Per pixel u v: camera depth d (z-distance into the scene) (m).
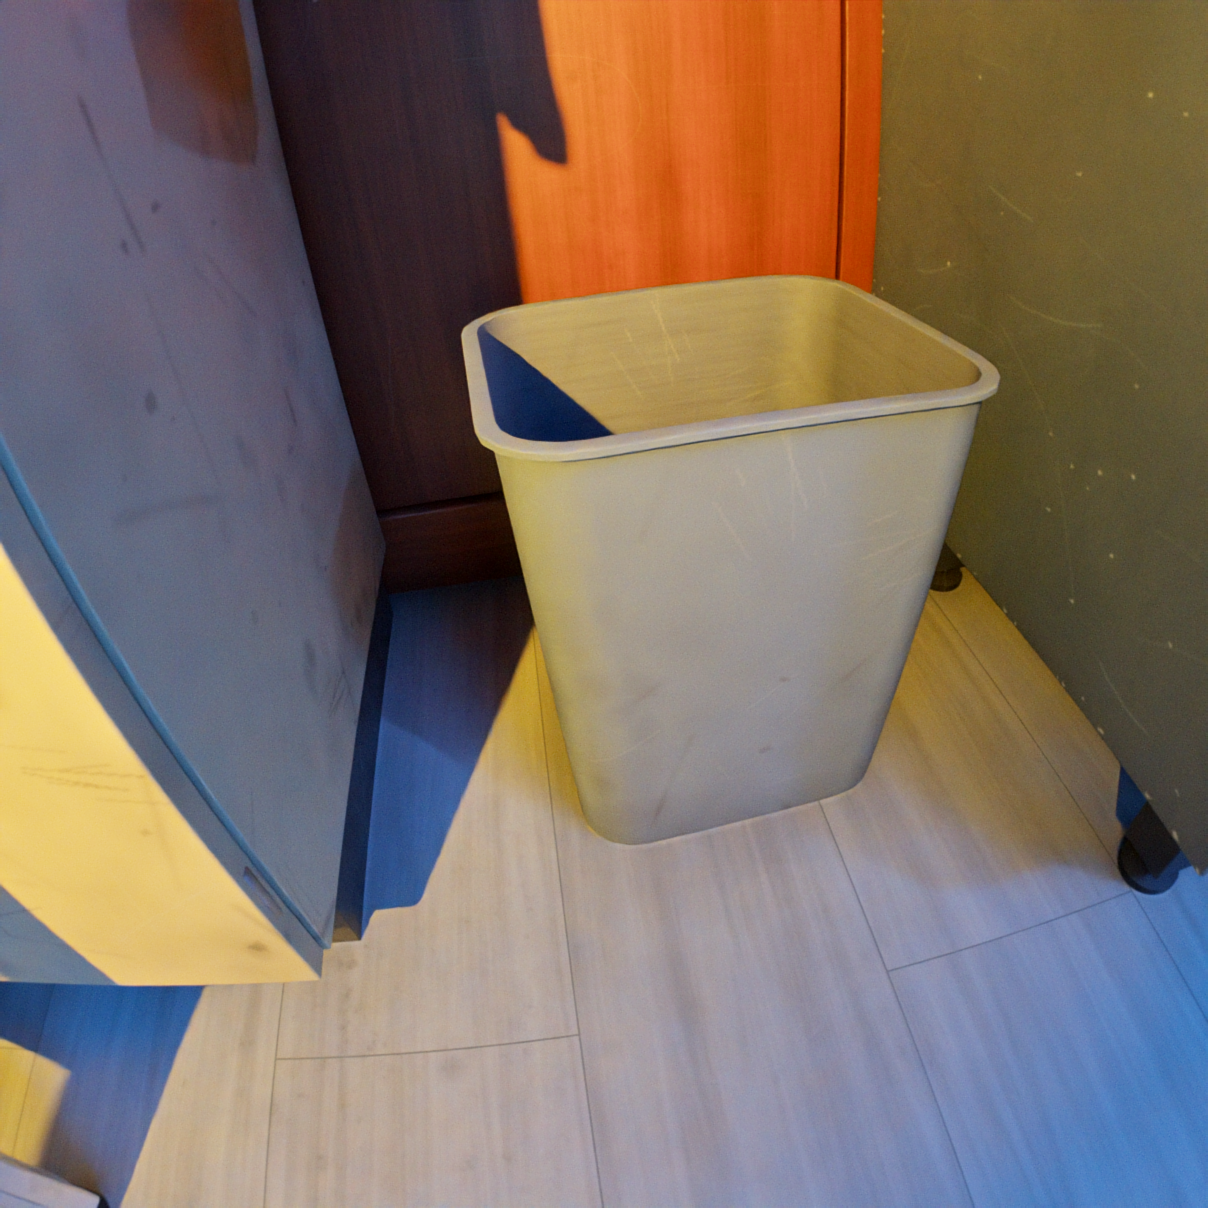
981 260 0.396
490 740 0.554
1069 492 0.361
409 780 0.528
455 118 0.472
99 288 0.220
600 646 0.343
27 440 0.179
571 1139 0.325
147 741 0.229
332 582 0.475
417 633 0.662
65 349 0.199
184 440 0.284
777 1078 0.341
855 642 0.380
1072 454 0.353
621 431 0.487
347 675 0.477
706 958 0.403
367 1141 0.326
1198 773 0.283
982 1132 0.299
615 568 0.314
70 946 0.297
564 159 0.501
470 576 0.710
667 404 0.482
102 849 0.249
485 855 0.473
